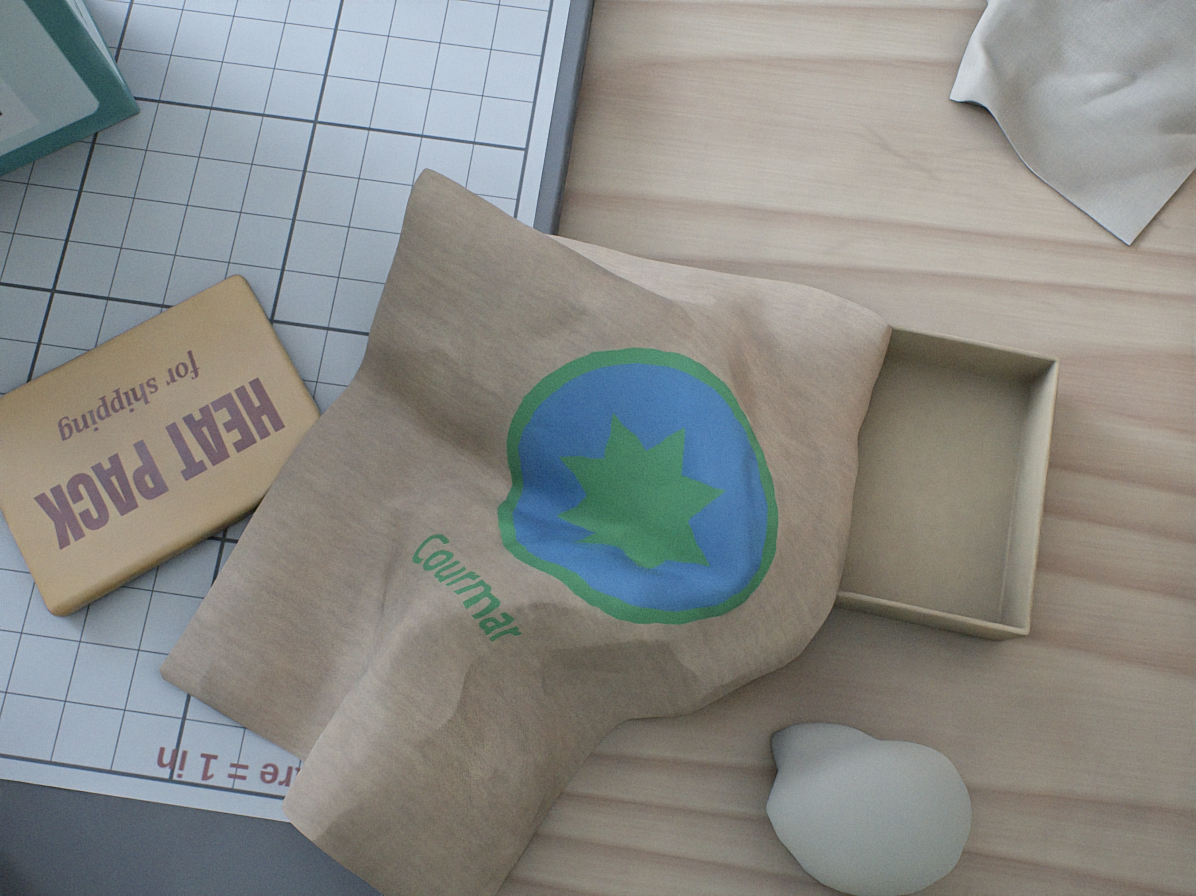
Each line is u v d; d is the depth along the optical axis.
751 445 0.413
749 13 0.541
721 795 0.455
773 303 0.472
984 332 0.503
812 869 0.415
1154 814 0.454
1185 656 0.469
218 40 0.516
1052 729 0.462
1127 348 0.501
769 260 0.511
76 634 0.451
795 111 0.529
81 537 0.448
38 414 0.460
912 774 0.402
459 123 0.506
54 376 0.464
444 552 0.411
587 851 0.450
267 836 0.434
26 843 0.433
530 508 0.444
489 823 0.406
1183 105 0.520
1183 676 0.467
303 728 0.442
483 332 0.426
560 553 0.403
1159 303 0.507
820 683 0.466
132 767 0.439
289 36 0.517
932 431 0.489
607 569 0.394
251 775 0.439
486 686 0.401
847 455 0.453
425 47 0.515
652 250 0.512
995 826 0.453
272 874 0.430
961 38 0.539
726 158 0.523
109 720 0.443
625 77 0.533
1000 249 0.513
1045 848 0.451
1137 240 0.514
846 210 0.517
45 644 0.450
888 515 0.480
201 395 0.463
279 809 0.436
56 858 0.431
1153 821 0.453
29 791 0.437
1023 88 0.527
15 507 0.451
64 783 0.438
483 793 0.400
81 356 0.467
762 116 0.528
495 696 0.403
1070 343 0.502
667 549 0.412
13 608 0.454
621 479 0.422
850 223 0.515
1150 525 0.482
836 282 0.508
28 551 0.447
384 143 0.504
